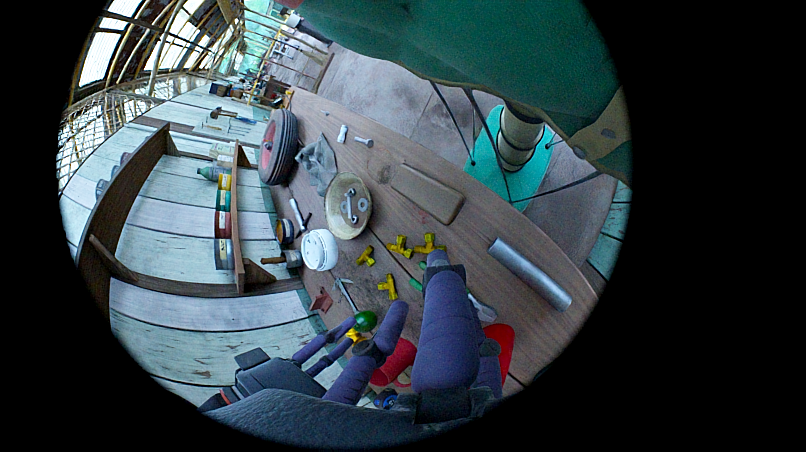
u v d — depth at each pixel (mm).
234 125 1519
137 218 277
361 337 259
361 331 226
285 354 245
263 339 263
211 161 875
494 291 130
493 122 635
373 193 351
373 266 312
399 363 139
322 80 2601
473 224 190
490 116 653
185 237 402
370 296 297
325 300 396
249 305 347
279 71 6112
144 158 389
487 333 91
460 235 202
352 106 1858
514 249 123
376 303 280
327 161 475
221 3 1882
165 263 264
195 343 127
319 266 381
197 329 171
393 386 144
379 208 332
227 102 2269
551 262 73
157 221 351
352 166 415
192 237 435
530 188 449
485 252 164
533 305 66
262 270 417
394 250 270
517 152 320
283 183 767
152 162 479
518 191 499
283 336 301
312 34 2452
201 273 339
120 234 162
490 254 145
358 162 401
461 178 219
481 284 150
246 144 1337
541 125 170
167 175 553
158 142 525
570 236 241
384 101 1497
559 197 367
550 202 413
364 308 299
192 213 509
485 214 179
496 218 165
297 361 75
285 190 735
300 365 71
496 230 160
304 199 580
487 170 645
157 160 540
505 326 81
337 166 462
